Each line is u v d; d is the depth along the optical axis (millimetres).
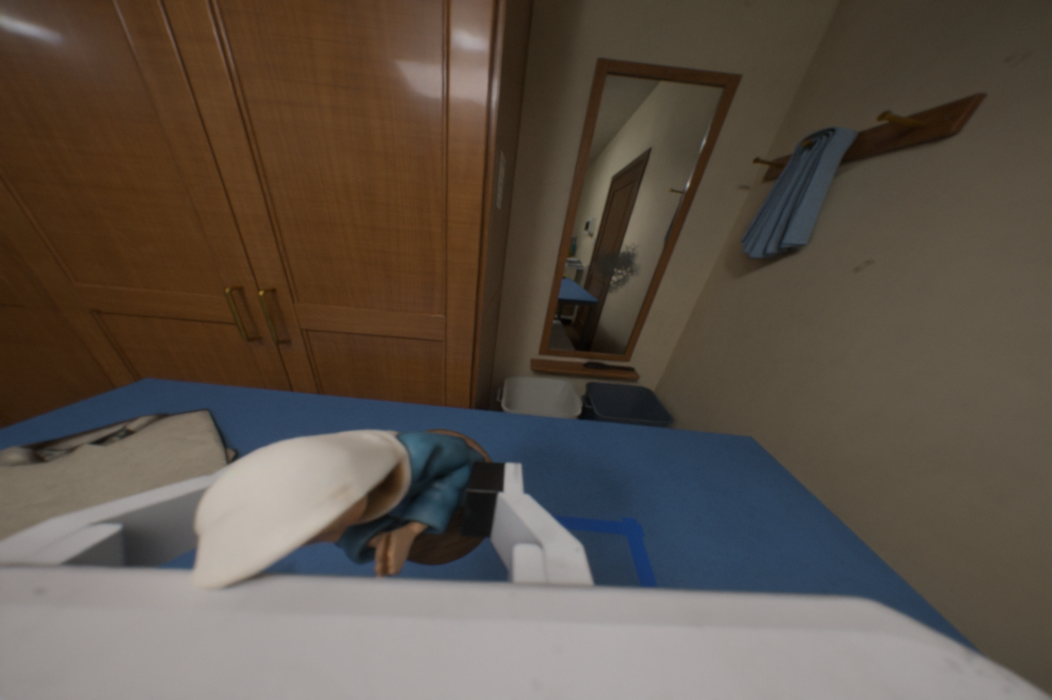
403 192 522
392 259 583
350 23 414
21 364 728
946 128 523
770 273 874
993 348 448
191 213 544
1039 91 440
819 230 745
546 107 903
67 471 386
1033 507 395
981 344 460
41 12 412
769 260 884
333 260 585
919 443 512
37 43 429
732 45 827
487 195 534
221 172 503
